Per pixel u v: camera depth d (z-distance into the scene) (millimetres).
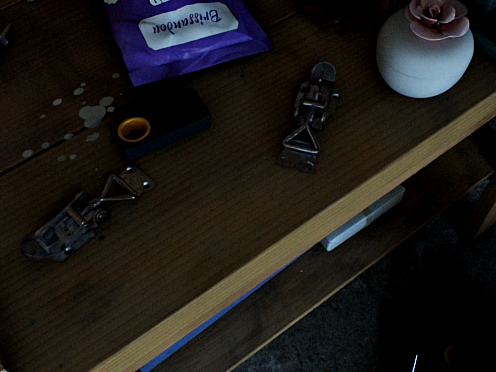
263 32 627
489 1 604
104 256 494
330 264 1173
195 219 511
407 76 537
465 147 1322
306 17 649
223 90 593
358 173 532
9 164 550
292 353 1378
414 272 1482
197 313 491
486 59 605
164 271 484
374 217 1204
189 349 1087
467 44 530
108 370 457
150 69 586
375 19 644
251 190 526
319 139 555
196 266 486
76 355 448
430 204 1242
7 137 569
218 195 524
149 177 537
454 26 518
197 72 608
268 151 549
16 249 500
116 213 517
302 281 1155
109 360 446
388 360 1362
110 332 457
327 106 560
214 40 604
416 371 1163
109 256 494
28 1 676
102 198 510
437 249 1515
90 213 515
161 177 537
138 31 594
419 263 1495
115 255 494
